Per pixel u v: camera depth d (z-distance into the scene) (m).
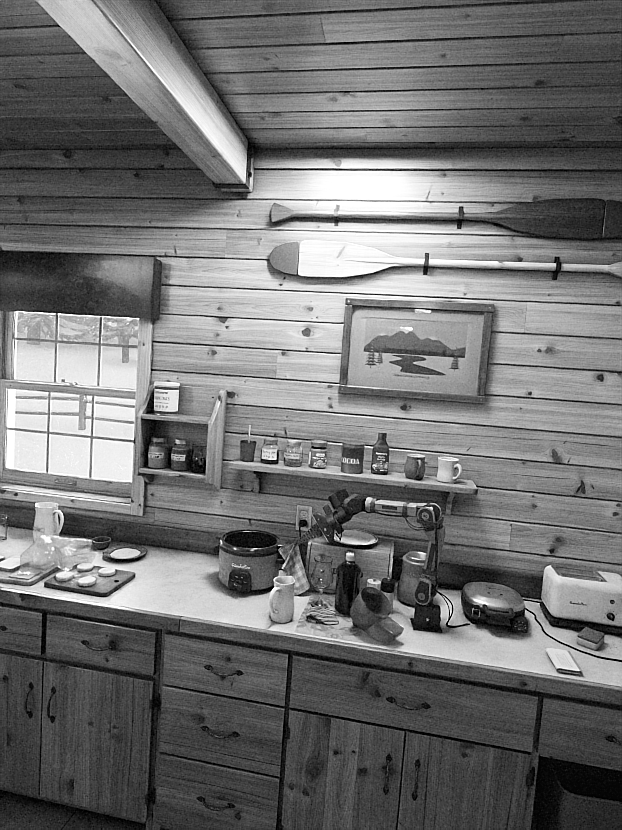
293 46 1.531
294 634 1.757
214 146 1.844
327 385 2.302
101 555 2.330
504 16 1.344
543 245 2.107
